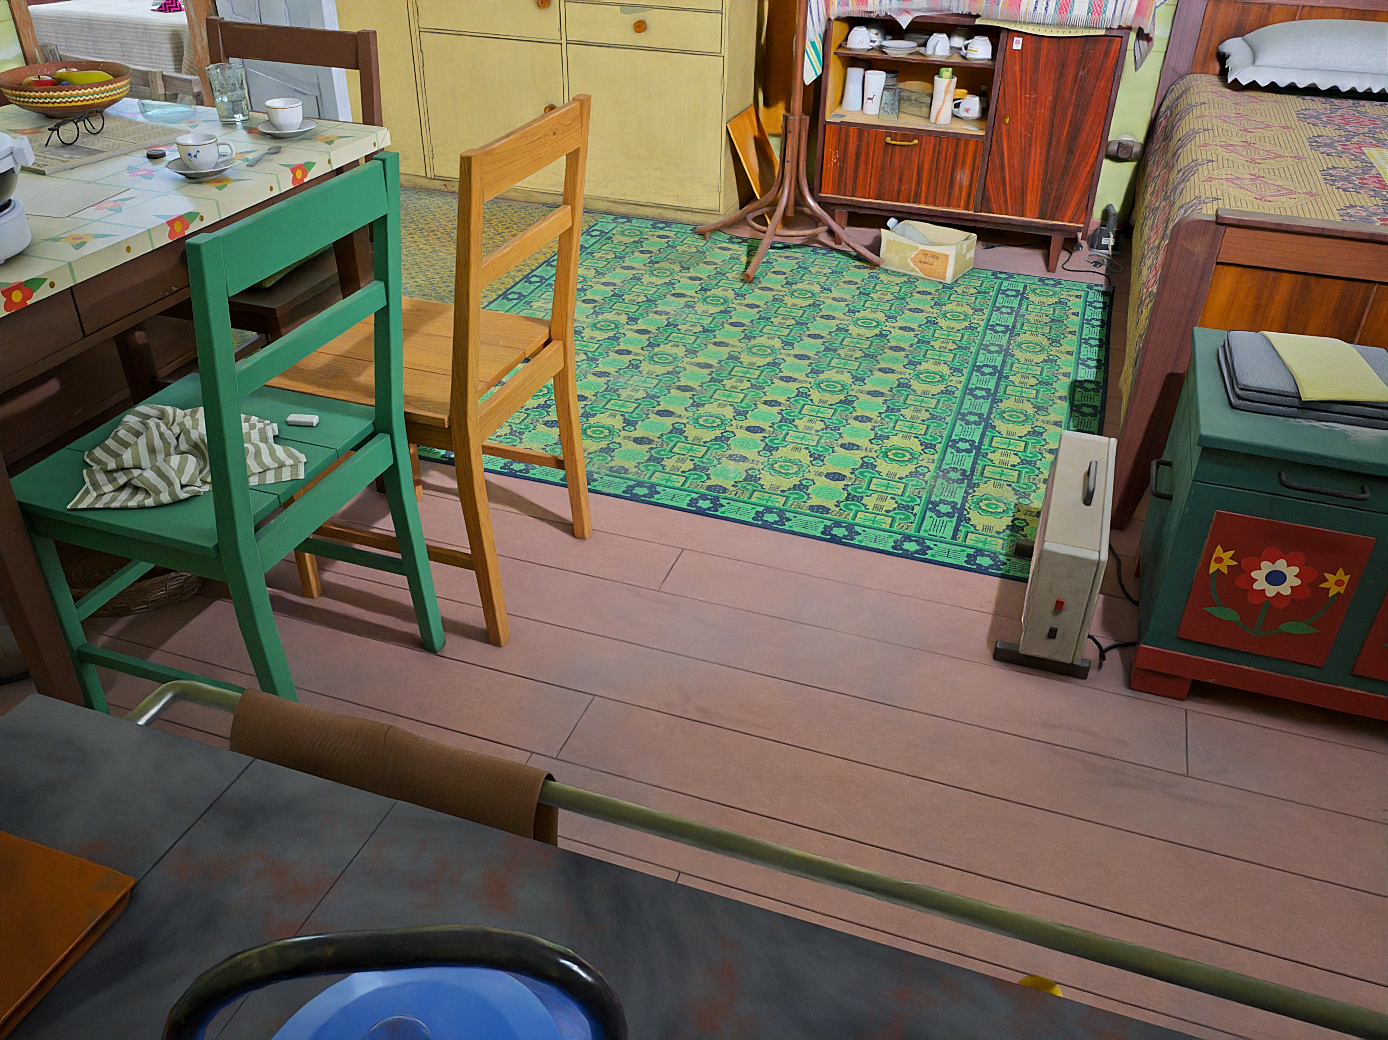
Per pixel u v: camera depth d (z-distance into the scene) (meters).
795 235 3.543
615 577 2.183
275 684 1.574
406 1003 0.357
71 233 1.558
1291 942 1.510
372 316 2.095
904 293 3.439
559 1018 0.388
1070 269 3.653
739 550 2.268
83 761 0.651
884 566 2.230
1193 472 1.707
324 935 0.299
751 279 3.480
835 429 2.696
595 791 1.717
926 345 3.117
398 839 0.607
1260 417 1.701
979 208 3.560
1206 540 1.747
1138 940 1.509
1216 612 1.799
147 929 0.557
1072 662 1.944
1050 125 3.368
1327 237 1.946
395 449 1.767
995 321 3.268
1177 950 1.497
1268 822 1.687
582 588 2.151
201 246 1.218
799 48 3.358
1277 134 2.848
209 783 0.639
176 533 1.481
